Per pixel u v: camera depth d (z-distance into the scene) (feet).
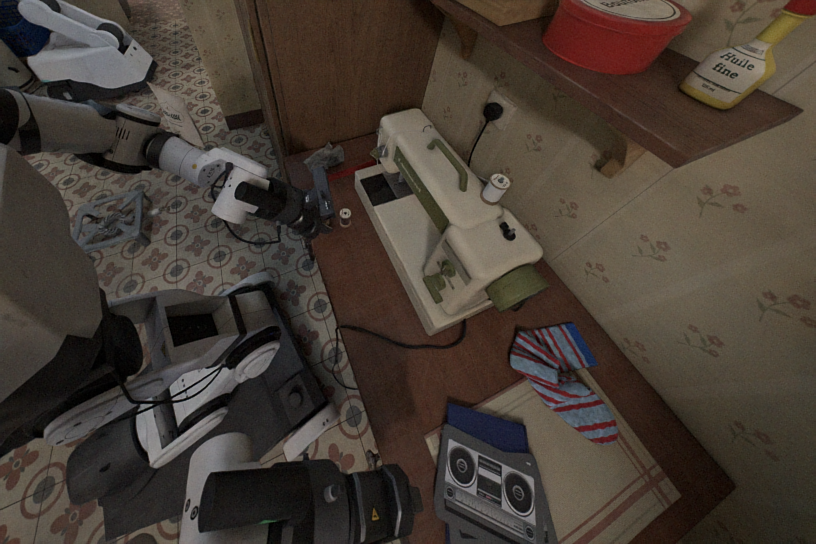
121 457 2.487
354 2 2.275
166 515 2.653
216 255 4.832
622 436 1.651
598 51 1.157
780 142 1.126
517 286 1.328
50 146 1.537
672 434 1.661
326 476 1.056
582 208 1.940
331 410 3.172
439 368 1.848
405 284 2.088
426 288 1.923
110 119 1.797
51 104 1.517
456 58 2.693
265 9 2.075
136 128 1.867
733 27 1.159
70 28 6.489
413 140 1.876
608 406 1.737
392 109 3.294
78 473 2.401
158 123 1.986
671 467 1.574
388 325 2.004
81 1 7.747
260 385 3.279
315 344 4.022
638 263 1.709
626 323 1.867
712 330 1.471
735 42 1.164
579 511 1.467
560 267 2.227
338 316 2.036
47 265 0.969
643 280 1.708
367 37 2.533
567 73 1.187
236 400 3.191
